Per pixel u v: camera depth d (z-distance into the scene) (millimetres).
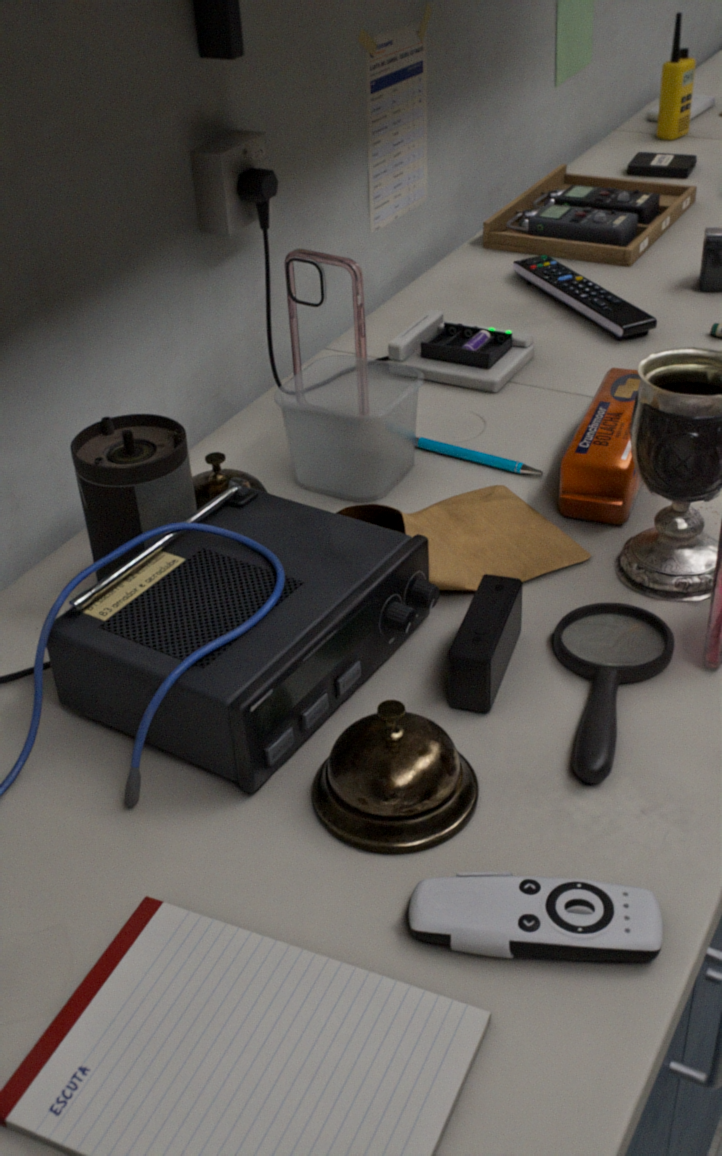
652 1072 629
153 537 922
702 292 1444
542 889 694
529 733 832
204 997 662
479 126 1631
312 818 777
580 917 675
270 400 1270
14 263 963
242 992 663
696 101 2087
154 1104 611
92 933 711
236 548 900
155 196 1091
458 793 765
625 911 678
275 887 732
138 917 709
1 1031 660
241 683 771
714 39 2480
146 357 1135
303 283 1342
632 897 686
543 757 812
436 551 951
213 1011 654
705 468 882
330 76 1289
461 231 1661
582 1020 646
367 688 880
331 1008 652
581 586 969
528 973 672
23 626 965
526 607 950
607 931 667
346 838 754
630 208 1588
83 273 1034
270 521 929
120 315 1088
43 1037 646
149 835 773
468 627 849
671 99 1923
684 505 941
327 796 772
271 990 663
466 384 1265
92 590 839
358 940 697
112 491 898
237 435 1210
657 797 776
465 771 786
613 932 667
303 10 1218
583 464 1016
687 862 731
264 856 753
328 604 836
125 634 819
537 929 671
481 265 1554
